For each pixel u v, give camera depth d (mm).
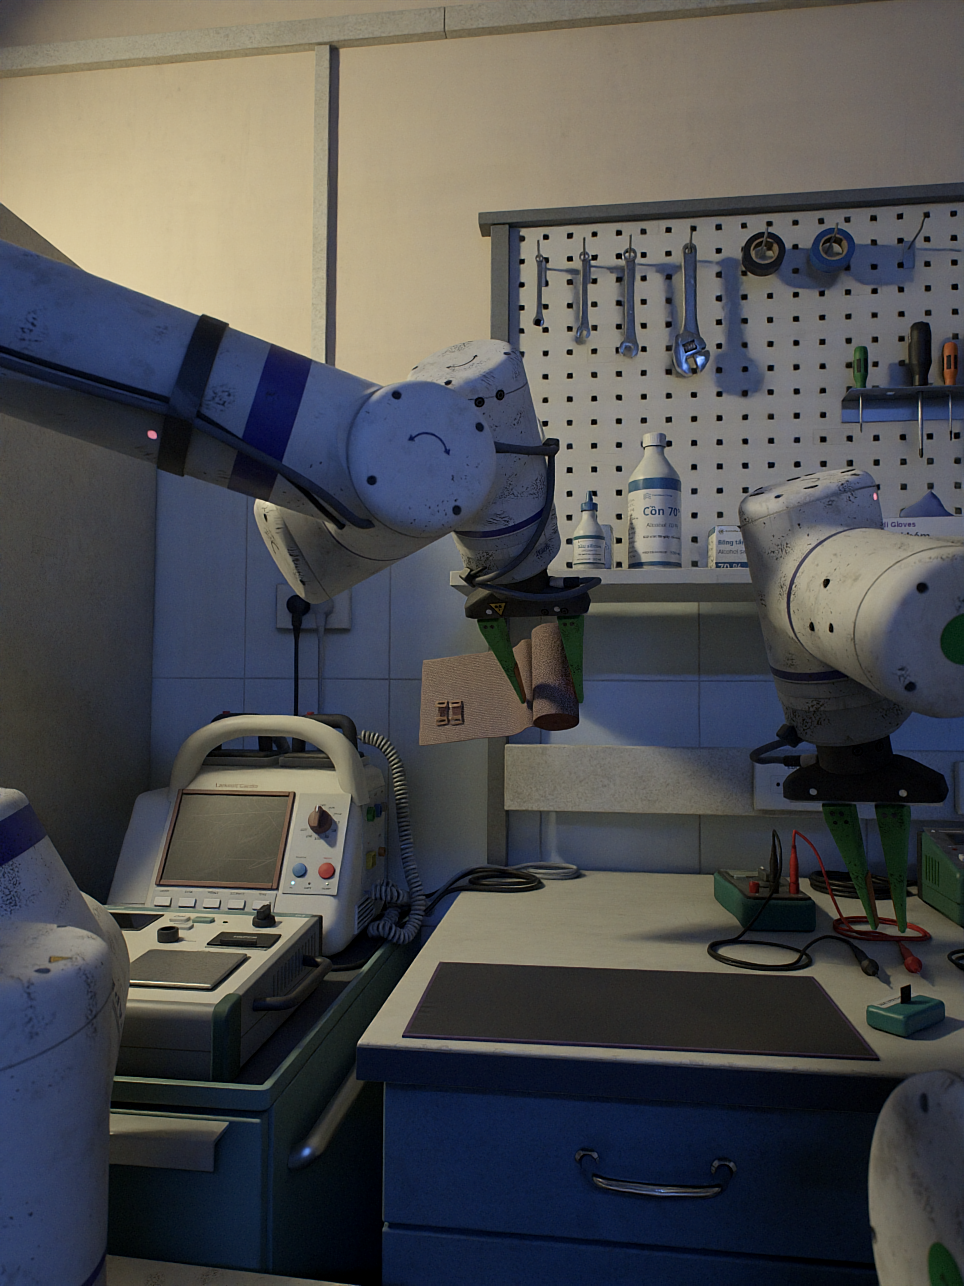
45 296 527
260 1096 778
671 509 1261
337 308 1573
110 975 533
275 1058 874
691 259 1421
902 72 1465
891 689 530
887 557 550
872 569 552
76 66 1642
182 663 1581
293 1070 842
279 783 1268
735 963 962
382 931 1224
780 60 1491
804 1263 744
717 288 1452
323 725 1266
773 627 705
